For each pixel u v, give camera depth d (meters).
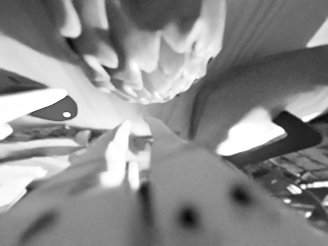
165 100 0.081
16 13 0.062
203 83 0.146
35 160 0.171
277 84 0.080
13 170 0.164
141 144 0.241
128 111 0.157
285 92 0.083
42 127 0.133
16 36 0.069
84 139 0.139
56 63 0.087
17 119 0.117
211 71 0.140
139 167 0.469
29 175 0.184
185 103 0.181
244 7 0.092
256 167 2.313
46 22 0.068
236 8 0.091
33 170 0.182
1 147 0.143
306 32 0.133
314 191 1.917
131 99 0.069
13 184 0.171
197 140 0.227
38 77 0.091
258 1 0.092
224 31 0.104
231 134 0.143
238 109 0.105
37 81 0.093
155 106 0.165
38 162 0.179
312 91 0.085
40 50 0.078
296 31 0.128
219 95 0.109
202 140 0.207
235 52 0.127
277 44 0.135
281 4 0.099
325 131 3.214
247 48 0.127
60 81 0.098
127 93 0.056
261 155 0.142
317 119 3.545
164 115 0.193
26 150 0.163
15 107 0.059
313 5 0.108
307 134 0.088
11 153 0.158
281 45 0.139
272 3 0.096
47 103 0.071
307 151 3.829
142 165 0.455
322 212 0.458
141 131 0.216
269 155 0.131
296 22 0.118
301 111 0.105
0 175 0.150
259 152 0.143
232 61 0.137
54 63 0.086
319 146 3.560
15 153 0.161
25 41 0.072
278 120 0.104
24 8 0.062
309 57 0.095
